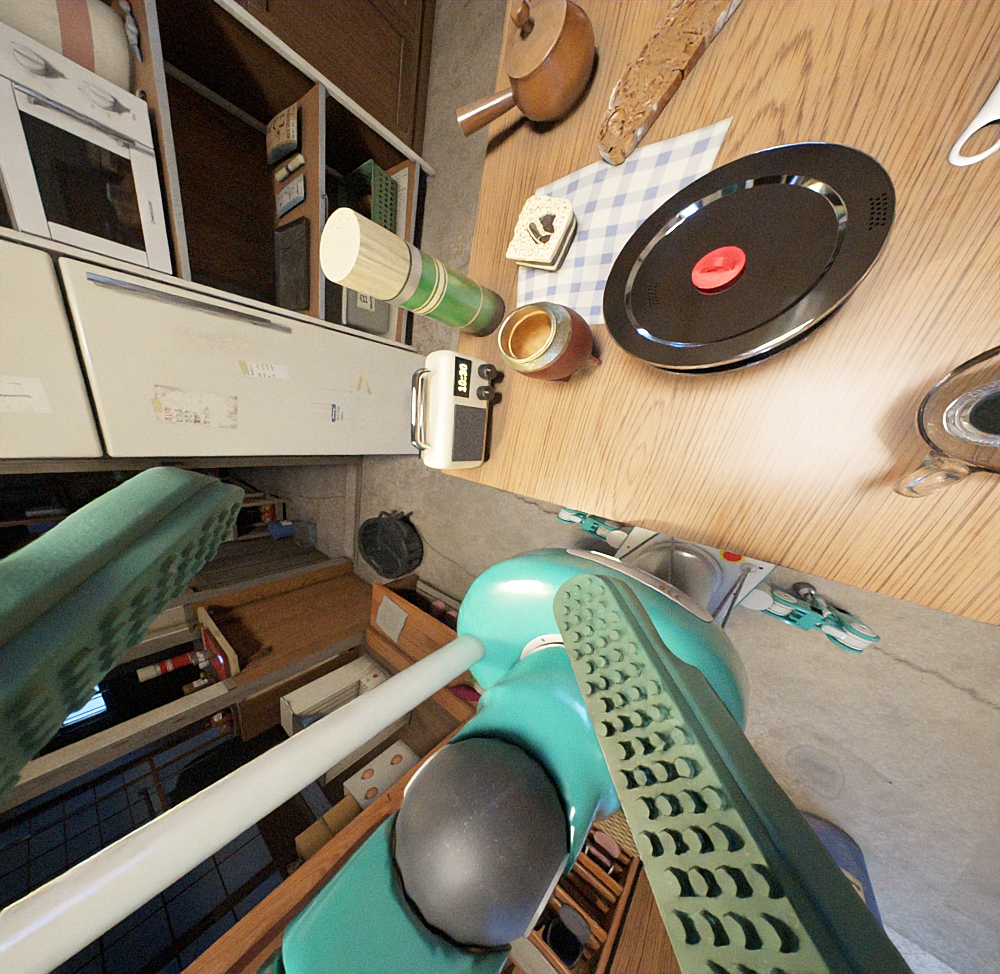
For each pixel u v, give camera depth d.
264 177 1.335
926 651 0.789
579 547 1.292
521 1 0.323
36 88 0.718
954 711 0.781
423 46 1.241
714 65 0.322
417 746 1.788
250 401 1.060
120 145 0.819
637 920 0.887
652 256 0.302
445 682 0.425
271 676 1.542
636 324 0.318
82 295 0.751
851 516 0.325
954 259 0.262
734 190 0.260
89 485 2.836
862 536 0.323
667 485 0.419
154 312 0.839
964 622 0.746
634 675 0.062
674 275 0.295
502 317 0.512
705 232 0.276
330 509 2.492
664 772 0.051
